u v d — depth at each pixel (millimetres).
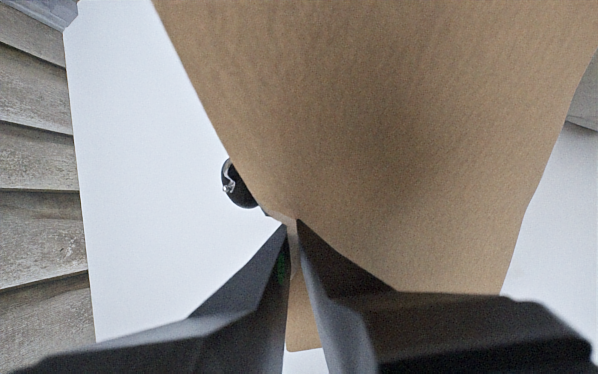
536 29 55
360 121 68
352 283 55
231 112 53
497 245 148
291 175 80
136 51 444
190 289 362
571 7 54
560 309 198
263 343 53
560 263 199
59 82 525
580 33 61
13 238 394
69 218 469
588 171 195
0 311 359
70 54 541
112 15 482
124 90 453
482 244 144
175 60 400
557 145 203
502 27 53
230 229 337
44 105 487
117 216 443
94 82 496
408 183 104
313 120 64
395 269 156
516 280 210
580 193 196
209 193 356
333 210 119
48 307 407
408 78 58
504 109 74
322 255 69
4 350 352
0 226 385
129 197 431
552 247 202
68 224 465
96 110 488
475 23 51
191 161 374
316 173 88
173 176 389
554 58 63
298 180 85
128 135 441
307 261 74
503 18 51
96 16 505
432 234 136
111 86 471
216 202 350
